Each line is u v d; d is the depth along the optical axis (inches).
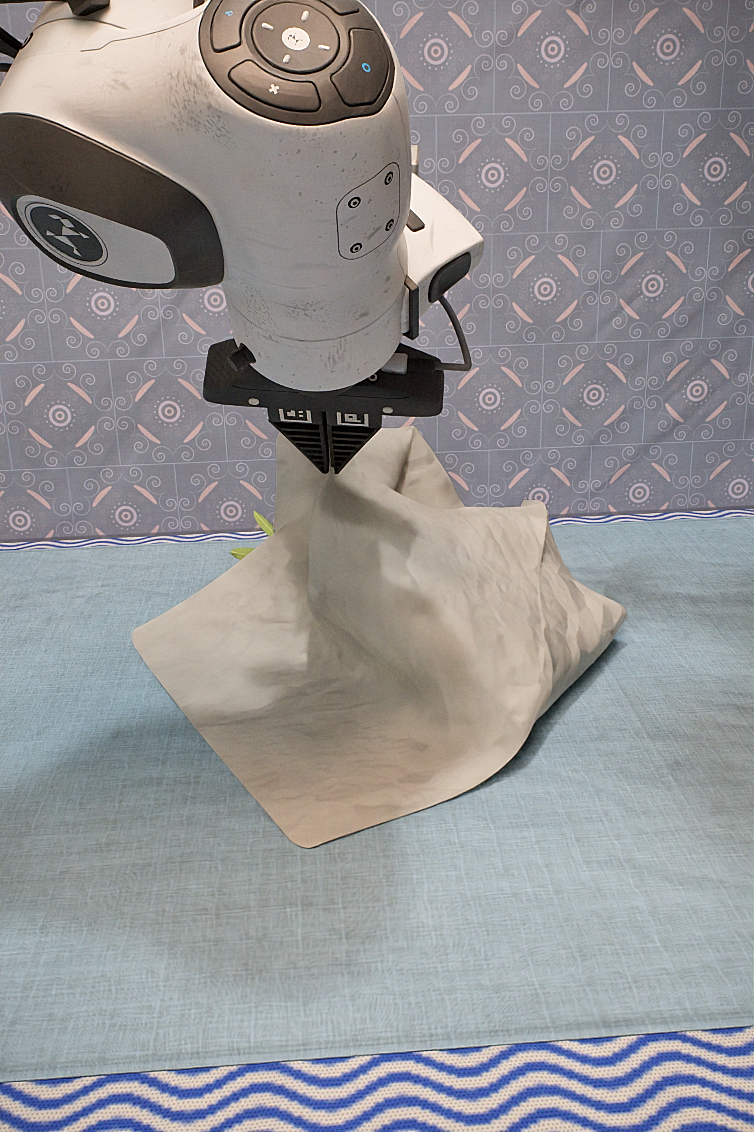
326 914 21.41
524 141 37.90
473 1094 17.39
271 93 15.24
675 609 34.48
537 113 37.61
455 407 41.05
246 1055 18.18
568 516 42.92
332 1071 17.87
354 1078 17.73
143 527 41.80
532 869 22.56
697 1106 17.08
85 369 39.54
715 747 26.81
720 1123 16.78
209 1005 19.24
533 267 39.44
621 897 21.69
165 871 22.77
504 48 36.81
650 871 22.42
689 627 33.22
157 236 17.22
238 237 17.51
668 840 23.38
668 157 38.44
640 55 37.20
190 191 16.90
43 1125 17.02
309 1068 17.94
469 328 40.04
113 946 20.70
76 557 39.92
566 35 36.81
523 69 37.08
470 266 22.14
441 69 36.90
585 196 38.70
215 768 26.43
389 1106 17.21
